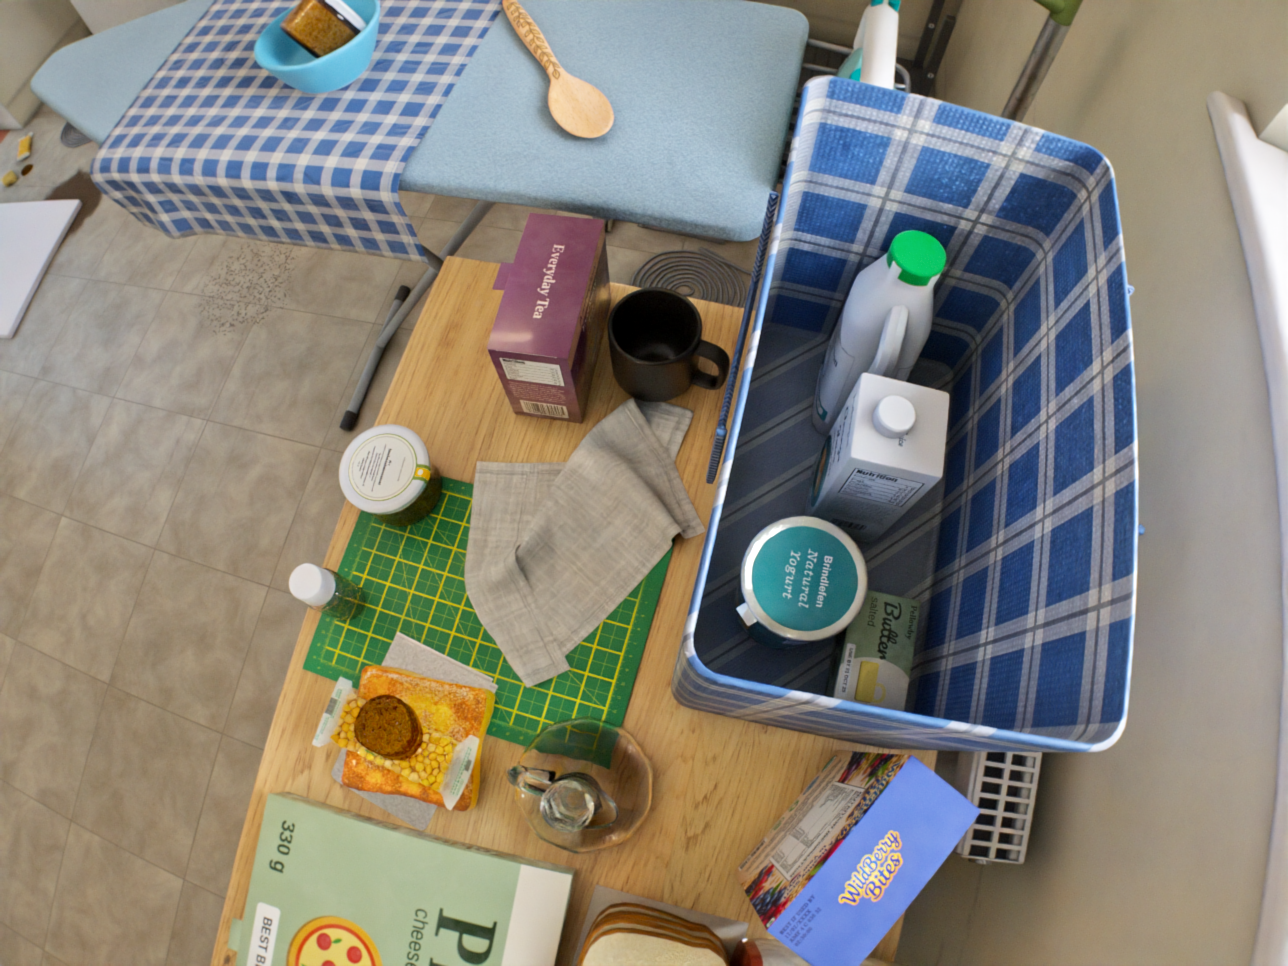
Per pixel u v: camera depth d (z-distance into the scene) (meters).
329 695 0.625
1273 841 0.303
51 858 1.210
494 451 0.704
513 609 0.648
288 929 0.521
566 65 0.728
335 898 0.532
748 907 0.565
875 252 0.595
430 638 0.641
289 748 0.607
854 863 0.400
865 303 0.555
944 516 0.659
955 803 0.410
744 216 0.653
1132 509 0.338
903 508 0.564
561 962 0.549
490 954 0.520
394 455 0.630
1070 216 0.474
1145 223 0.653
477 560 0.658
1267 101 0.446
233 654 1.376
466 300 0.763
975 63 1.463
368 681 0.601
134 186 0.725
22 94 1.914
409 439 0.635
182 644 1.381
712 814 0.593
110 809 1.256
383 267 1.688
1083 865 0.528
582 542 0.668
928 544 0.667
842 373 0.623
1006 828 0.591
